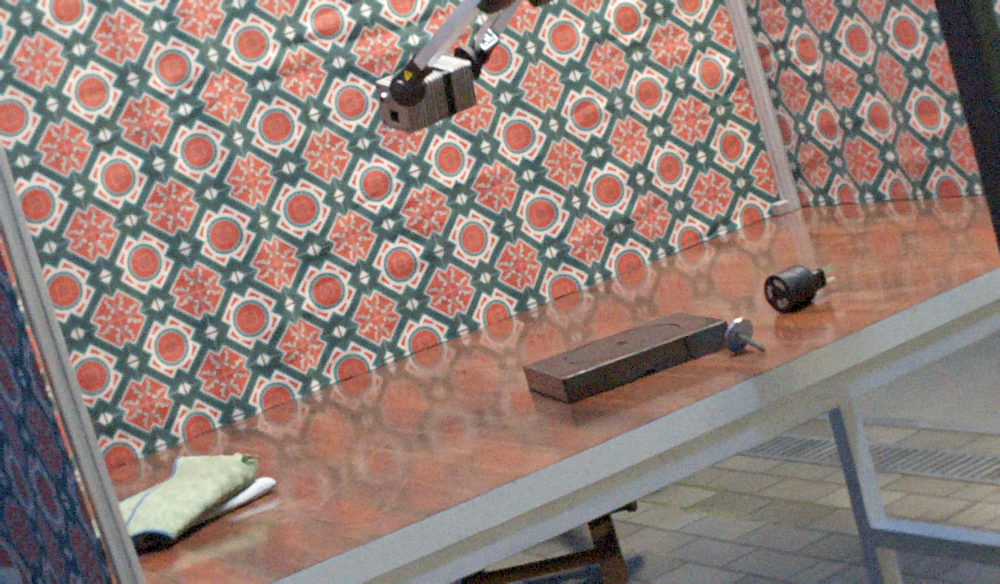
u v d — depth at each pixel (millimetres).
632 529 3909
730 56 2737
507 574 3637
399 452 1937
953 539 2623
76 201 2284
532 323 2462
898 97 2501
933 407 4123
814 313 2012
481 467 1773
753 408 1813
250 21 2397
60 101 2275
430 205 2508
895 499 3579
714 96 2728
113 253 2307
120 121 2320
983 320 1966
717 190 2727
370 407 2218
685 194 2709
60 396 1500
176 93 2353
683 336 1962
